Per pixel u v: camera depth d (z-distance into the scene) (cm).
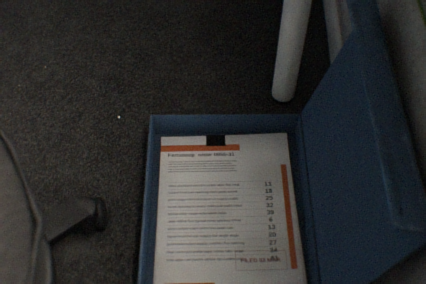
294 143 91.8
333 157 74.6
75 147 92.1
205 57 103.2
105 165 90.0
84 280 79.2
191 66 102.0
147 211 81.7
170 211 84.4
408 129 61.7
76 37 106.4
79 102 97.4
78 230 80.4
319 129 80.6
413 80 60.5
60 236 73.4
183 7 110.9
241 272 78.8
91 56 103.6
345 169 70.5
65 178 88.7
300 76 100.5
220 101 97.3
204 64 102.3
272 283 77.8
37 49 104.7
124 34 106.8
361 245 63.8
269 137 91.8
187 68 101.7
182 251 80.7
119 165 90.0
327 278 71.5
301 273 78.4
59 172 89.3
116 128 94.2
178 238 81.8
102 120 95.2
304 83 99.5
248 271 78.9
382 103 58.9
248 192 86.1
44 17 109.5
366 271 61.9
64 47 104.9
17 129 94.2
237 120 90.1
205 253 80.5
